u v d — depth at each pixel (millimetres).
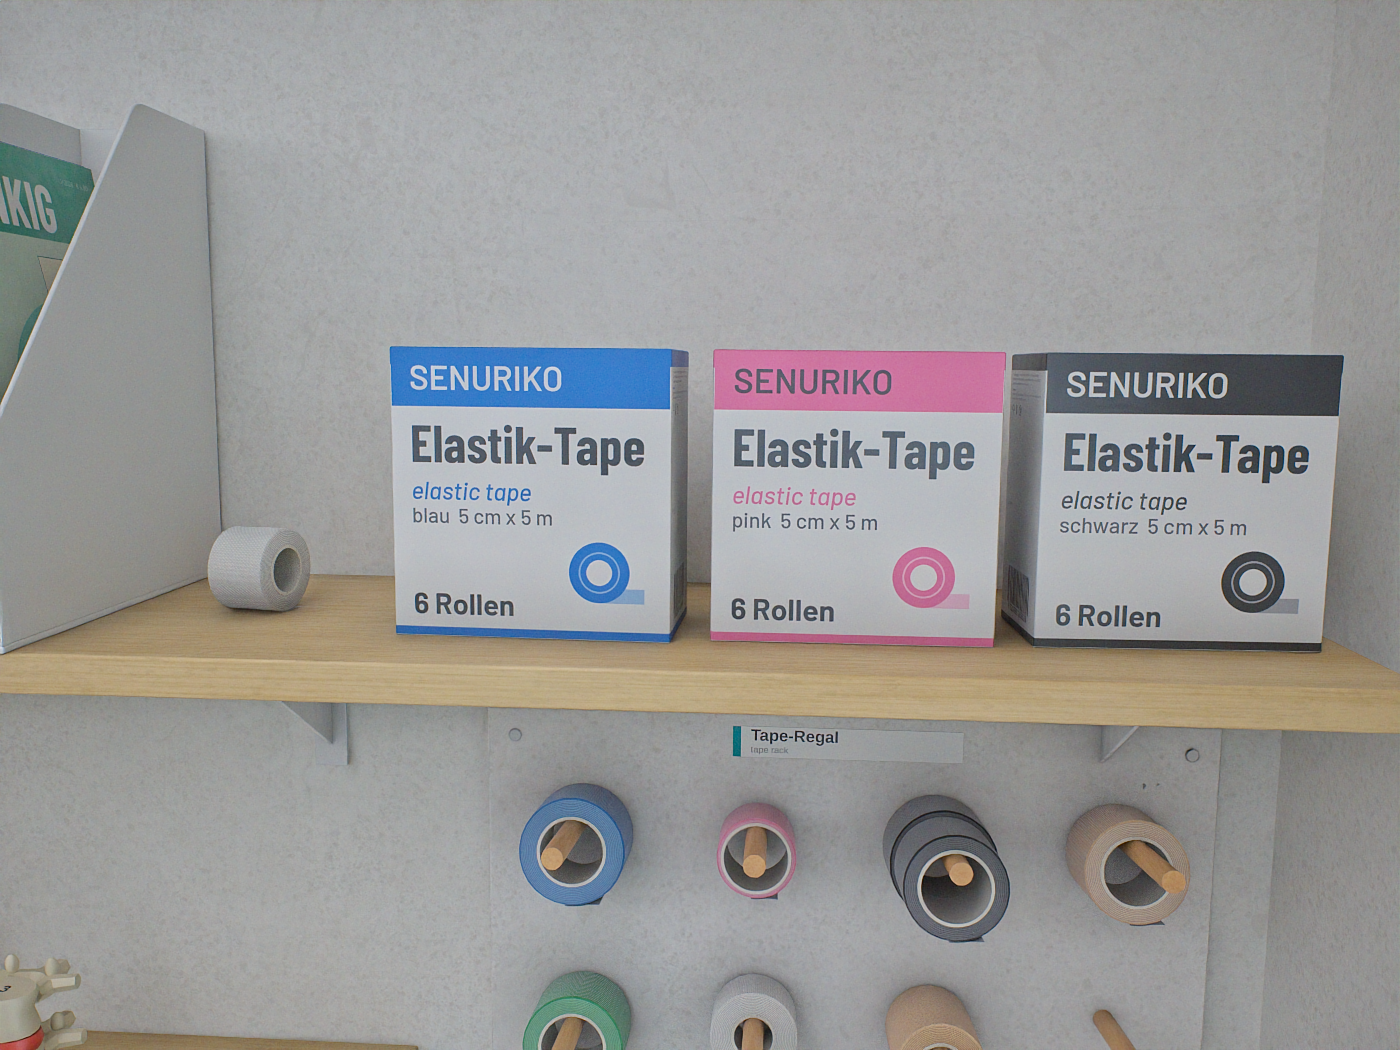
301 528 853
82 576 679
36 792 893
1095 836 771
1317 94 771
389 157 816
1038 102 783
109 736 884
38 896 904
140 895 898
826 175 798
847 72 789
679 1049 863
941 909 749
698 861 844
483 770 867
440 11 801
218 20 812
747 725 829
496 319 825
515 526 647
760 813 796
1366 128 721
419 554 654
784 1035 810
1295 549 634
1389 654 682
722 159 801
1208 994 852
